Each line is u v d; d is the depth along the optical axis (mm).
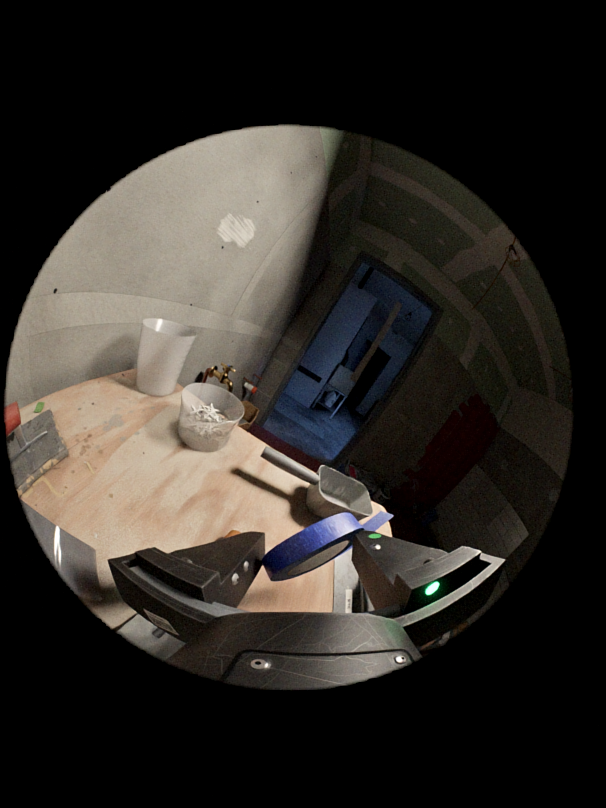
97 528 67
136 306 241
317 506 243
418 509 1822
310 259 883
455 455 1479
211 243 291
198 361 626
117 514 99
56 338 80
